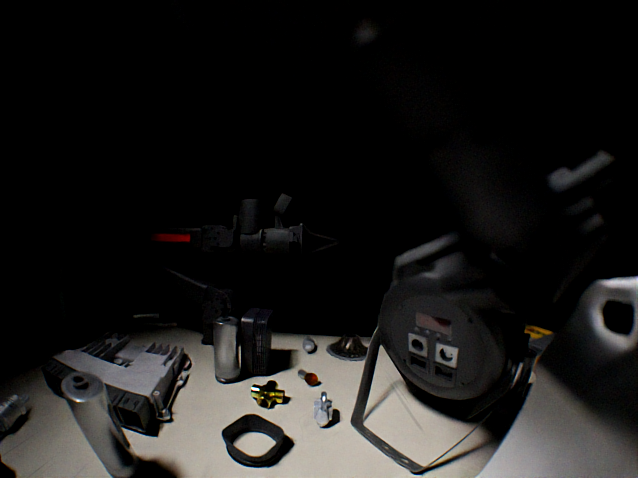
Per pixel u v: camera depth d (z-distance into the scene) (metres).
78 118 0.749
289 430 0.198
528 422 0.058
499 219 0.072
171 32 0.818
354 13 0.062
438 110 0.058
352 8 0.056
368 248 2.469
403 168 2.158
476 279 0.098
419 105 0.061
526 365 0.170
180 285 0.397
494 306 0.107
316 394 0.287
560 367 0.055
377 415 0.237
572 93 0.660
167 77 1.363
